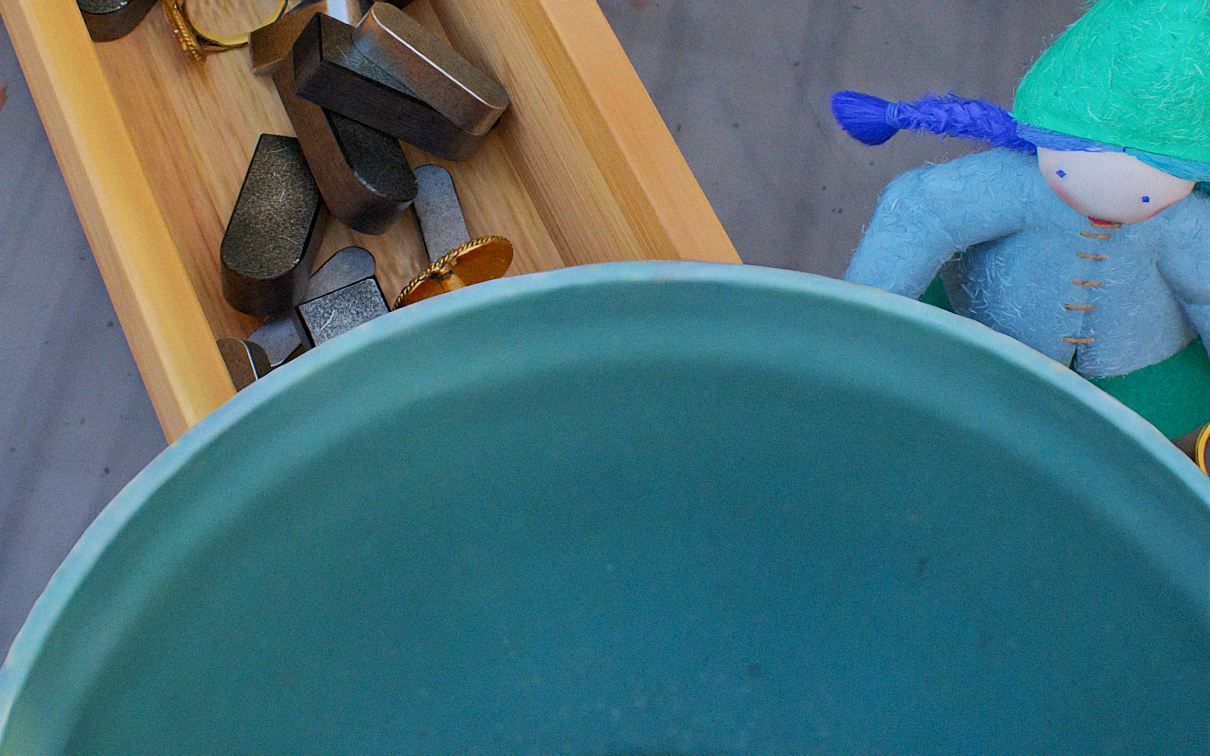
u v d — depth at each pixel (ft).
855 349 1.032
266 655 1.086
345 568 1.095
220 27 1.484
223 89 1.459
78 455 1.355
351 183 1.343
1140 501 0.994
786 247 1.433
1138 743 1.063
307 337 1.296
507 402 1.062
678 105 1.487
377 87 1.360
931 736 1.155
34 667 0.920
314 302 1.299
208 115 1.449
